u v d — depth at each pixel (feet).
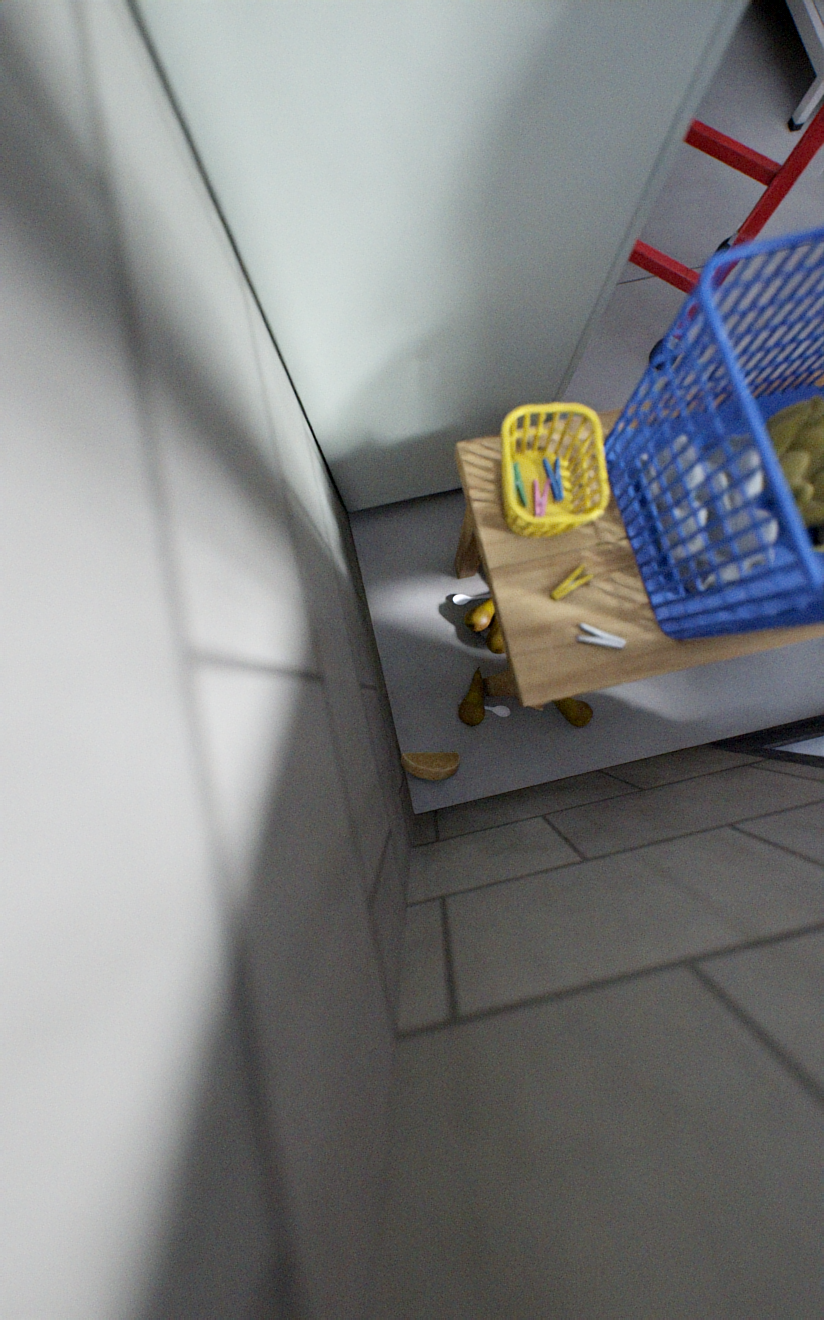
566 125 1.136
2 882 0.239
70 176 0.476
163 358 0.608
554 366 2.038
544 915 1.397
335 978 0.722
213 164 1.050
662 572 1.569
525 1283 0.565
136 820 0.351
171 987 0.347
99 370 0.446
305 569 1.243
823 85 3.420
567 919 1.345
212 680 0.534
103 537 0.391
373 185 1.168
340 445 2.252
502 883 1.683
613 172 1.274
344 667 1.522
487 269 1.481
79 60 0.562
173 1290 0.287
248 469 0.901
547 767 3.034
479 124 1.092
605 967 1.101
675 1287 0.530
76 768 0.305
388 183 1.171
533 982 1.108
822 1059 0.755
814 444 1.616
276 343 1.678
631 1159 0.674
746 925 1.132
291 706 0.823
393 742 2.686
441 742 3.051
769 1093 0.721
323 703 1.086
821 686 3.115
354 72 0.954
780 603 1.695
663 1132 0.701
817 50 3.390
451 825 2.558
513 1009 1.033
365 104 1.008
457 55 0.965
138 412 0.505
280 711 0.755
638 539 1.724
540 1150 0.717
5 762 0.256
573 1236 0.600
